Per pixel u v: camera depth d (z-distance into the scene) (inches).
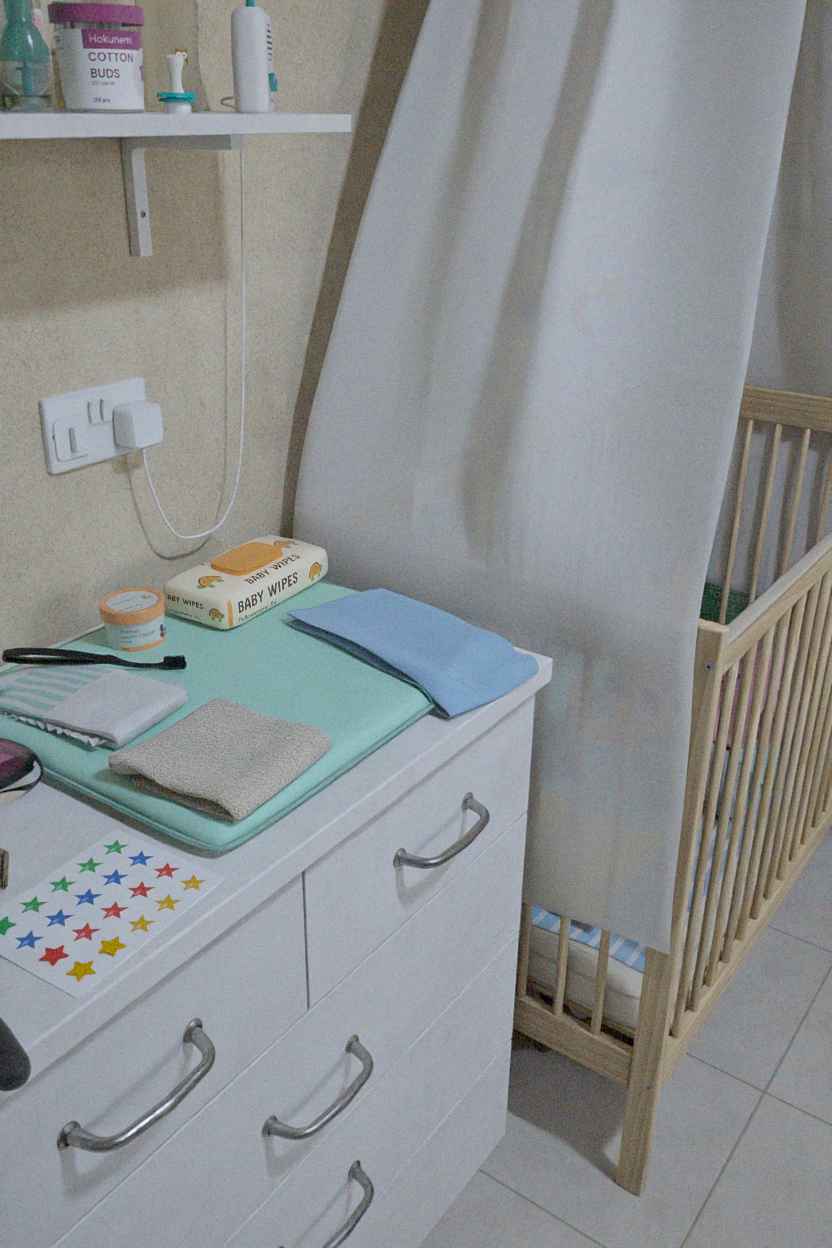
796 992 79.03
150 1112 33.18
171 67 40.65
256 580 51.29
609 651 51.45
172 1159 37.44
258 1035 39.80
